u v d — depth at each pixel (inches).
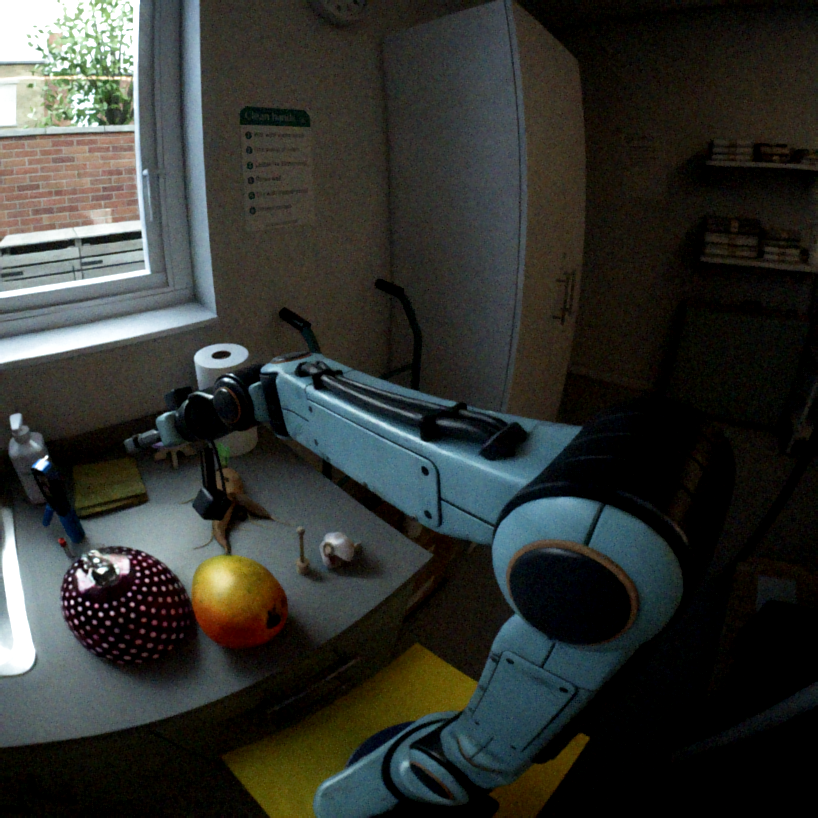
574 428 3.73
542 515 2.47
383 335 47.97
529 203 32.82
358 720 7.71
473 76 35.26
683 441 2.15
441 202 40.58
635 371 70.35
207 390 11.99
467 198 37.81
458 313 39.80
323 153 40.01
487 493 3.56
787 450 22.13
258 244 35.93
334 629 12.32
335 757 5.27
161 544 18.15
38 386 24.40
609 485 2.11
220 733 8.76
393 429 5.35
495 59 32.92
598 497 2.14
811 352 25.73
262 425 31.96
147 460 26.56
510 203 33.82
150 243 35.39
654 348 66.51
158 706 6.91
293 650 11.11
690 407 2.53
